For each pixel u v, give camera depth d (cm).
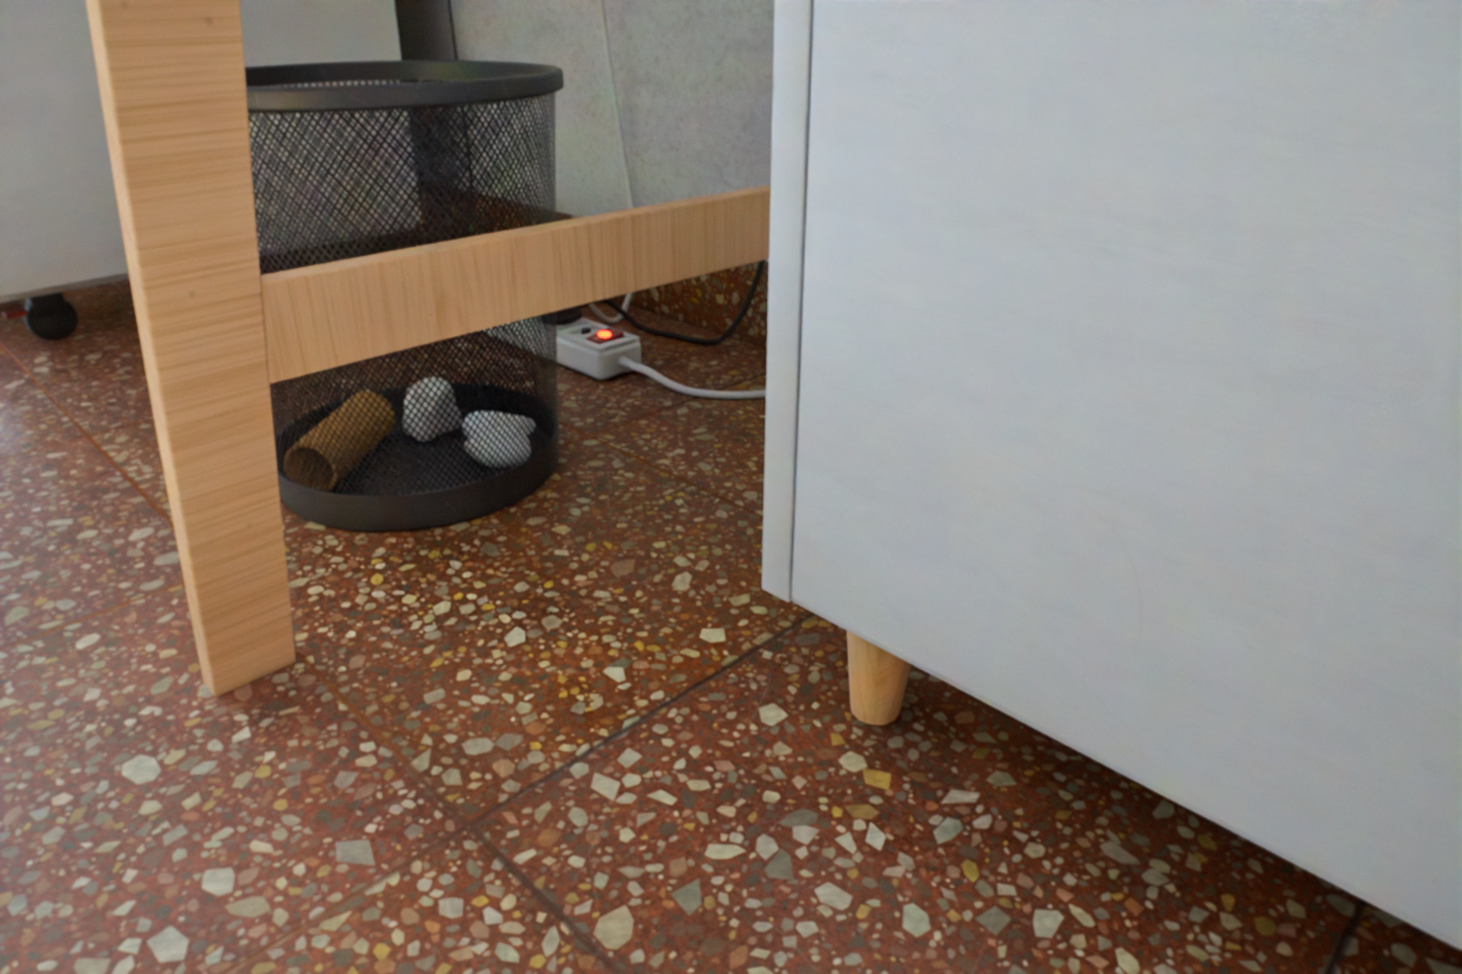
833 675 52.9
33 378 92.9
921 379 36.7
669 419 84.6
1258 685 31.0
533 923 38.4
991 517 36.4
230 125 42.1
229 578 48.9
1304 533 28.5
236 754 46.7
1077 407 32.4
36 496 70.7
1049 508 34.5
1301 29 24.3
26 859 40.6
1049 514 34.6
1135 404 31.0
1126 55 27.6
